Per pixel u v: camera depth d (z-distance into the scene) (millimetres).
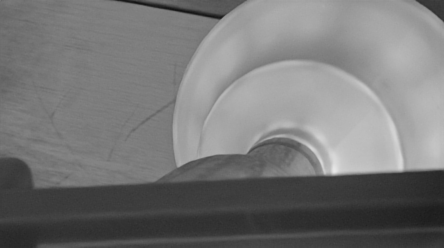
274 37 240
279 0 252
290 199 82
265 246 79
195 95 259
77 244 83
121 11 594
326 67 207
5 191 90
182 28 584
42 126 554
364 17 241
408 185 82
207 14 591
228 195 84
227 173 132
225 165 136
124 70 571
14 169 96
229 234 82
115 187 88
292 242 80
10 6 602
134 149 542
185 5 593
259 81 209
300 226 81
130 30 586
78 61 576
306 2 248
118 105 558
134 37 583
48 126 554
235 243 80
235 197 83
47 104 562
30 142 549
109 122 553
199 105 255
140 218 82
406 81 228
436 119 233
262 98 208
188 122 261
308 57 213
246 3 259
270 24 247
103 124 552
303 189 83
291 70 208
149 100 558
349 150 201
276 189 84
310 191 83
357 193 82
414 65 235
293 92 205
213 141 213
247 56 240
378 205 79
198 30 582
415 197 80
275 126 203
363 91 205
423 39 241
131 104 558
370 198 80
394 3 245
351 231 80
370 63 224
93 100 561
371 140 203
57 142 548
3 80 573
